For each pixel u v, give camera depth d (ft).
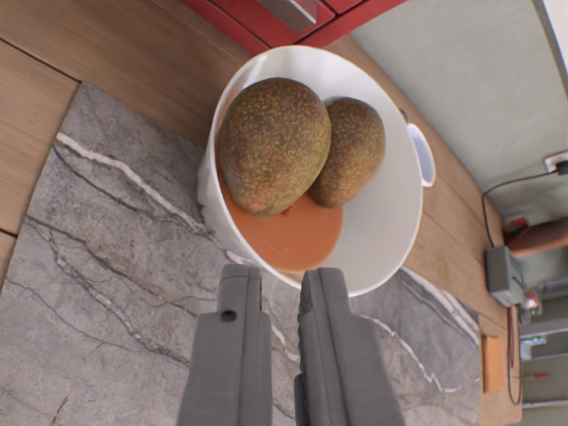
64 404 0.659
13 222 0.687
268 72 1.039
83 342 0.729
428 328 1.829
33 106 0.765
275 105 0.755
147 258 0.890
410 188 1.237
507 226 3.567
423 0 1.792
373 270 1.091
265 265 0.852
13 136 0.719
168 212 0.963
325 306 0.315
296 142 0.762
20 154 0.725
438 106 2.495
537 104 2.289
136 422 0.755
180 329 0.902
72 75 0.853
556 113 2.319
